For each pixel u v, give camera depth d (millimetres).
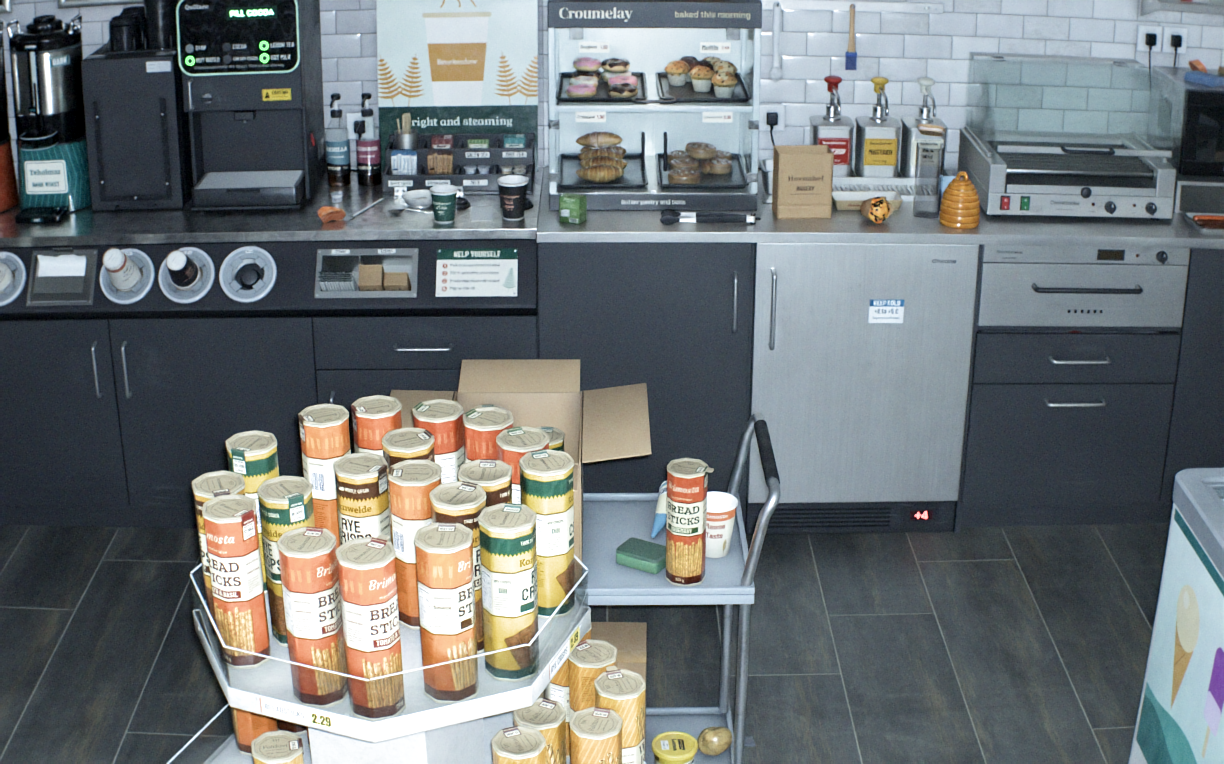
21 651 4367
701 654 4437
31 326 4755
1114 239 4694
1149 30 5157
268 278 4660
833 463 4958
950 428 4923
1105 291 4718
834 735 4078
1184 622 3384
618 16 4649
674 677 4331
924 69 5213
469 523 2303
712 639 4508
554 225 4725
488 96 5181
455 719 2256
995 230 4726
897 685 4286
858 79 5226
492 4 5098
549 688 2733
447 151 5036
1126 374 4867
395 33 5118
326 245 4696
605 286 4742
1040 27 5163
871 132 5062
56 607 4598
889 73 5217
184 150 4901
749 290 4753
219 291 4652
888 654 4430
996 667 4359
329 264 4752
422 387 4847
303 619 2193
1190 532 3362
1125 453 4964
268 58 4704
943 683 4291
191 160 4887
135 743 3990
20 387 4826
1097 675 4307
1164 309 4792
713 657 4423
